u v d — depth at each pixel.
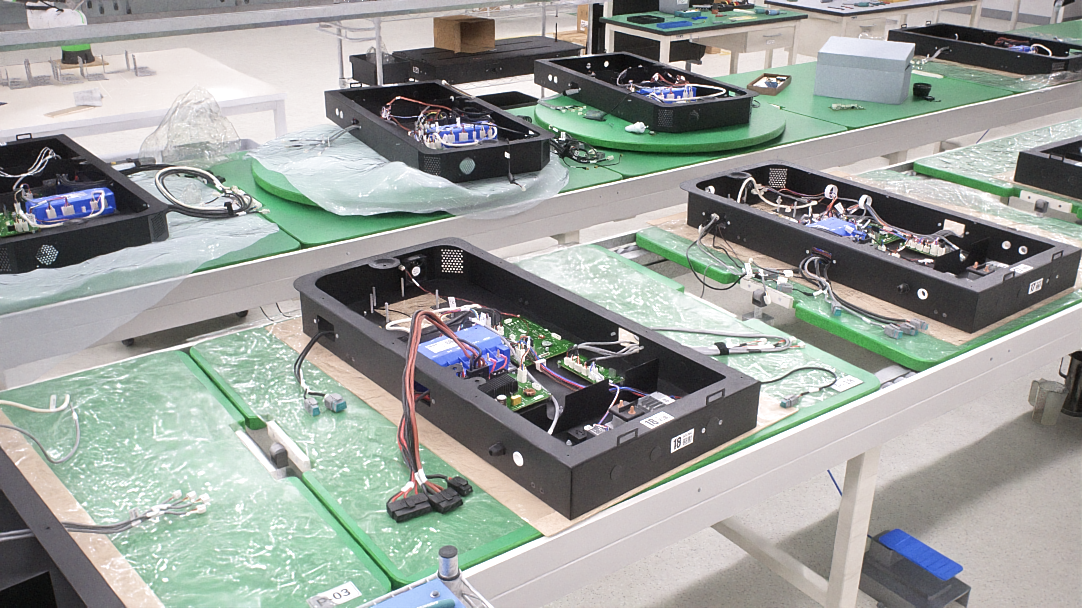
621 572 2.776
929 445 3.378
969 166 3.481
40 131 4.126
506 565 1.572
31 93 4.609
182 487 1.719
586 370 2.048
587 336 2.215
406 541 1.594
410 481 1.712
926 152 6.582
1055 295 2.484
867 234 2.657
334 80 8.329
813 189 3.090
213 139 6.676
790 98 4.374
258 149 3.414
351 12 1.887
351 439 1.861
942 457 3.313
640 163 3.470
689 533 1.823
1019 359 2.349
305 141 3.508
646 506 1.725
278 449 1.841
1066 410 3.573
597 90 3.955
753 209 2.729
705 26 6.048
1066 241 2.823
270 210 2.994
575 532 1.641
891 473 3.226
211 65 5.212
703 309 2.395
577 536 1.647
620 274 2.582
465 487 1.698
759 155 3.644
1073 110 7.669
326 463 1.789
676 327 2.305
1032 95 4.572
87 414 1.931
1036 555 2.862
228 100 4.539
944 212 2.724
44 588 1.405
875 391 2.062
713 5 6.457
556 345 2.175
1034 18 11.300
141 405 1.964
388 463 1.791
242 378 2.066
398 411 1.946
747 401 1.855
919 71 4.927
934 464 3.275
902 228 2.879
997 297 2.299
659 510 1.750
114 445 1.834
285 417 1.929
